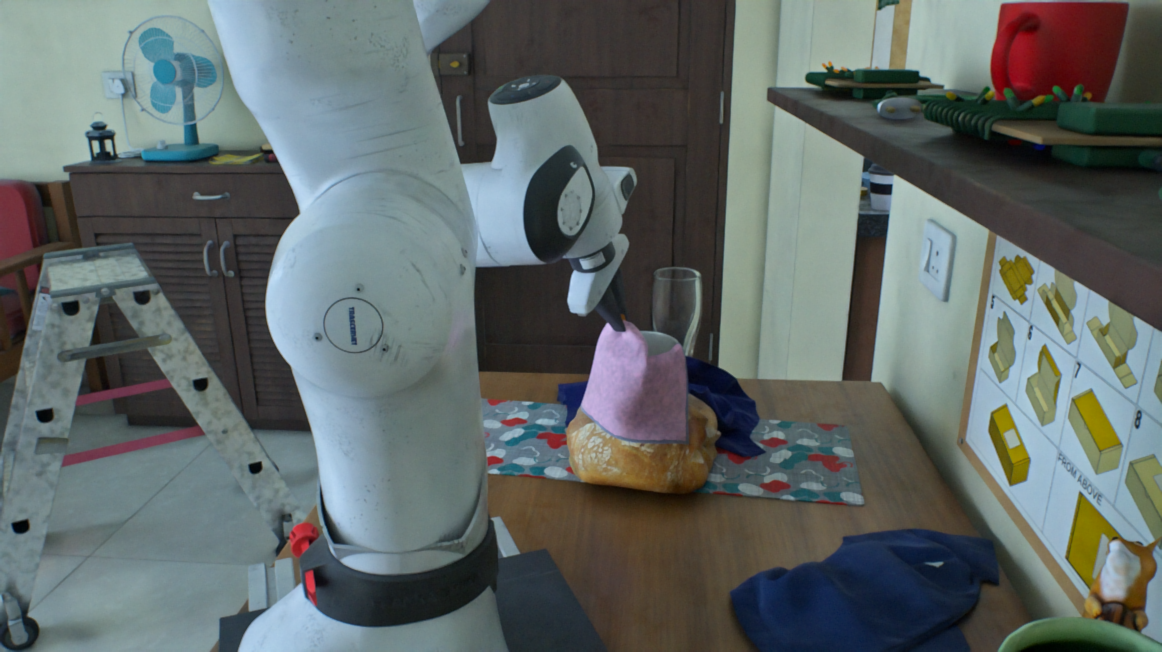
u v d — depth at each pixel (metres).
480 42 2.758
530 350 3.082
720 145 2.801
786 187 2.470
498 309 3.044
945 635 0.755
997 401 0.905
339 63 0.446
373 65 0.456
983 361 0.947
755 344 3.013
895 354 1.333
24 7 2.812
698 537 0.920
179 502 2.436
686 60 2.731
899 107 0.674
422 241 0.429
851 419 1.202
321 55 0.440
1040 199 0.341
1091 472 0.706
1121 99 0.692
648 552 0.893
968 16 1.042
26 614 1.860
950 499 0.993
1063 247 0.298
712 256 2.923
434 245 0.437
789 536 0.921
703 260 2.930
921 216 1.217
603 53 2.736
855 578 0.803
